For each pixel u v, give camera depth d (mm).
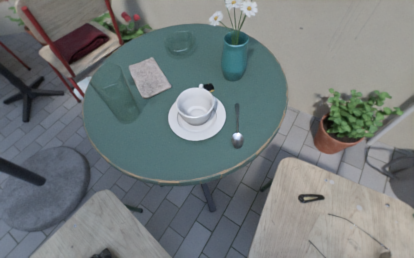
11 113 1635
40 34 868
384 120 1108
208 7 1211
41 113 1605
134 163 491
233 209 1096
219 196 1139
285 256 587
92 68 1834
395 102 1013
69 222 697
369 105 982
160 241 1050
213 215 1090
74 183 1191
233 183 1170
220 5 1158
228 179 1185
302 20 975
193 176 460
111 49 1189
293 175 705
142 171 478
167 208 1133
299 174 705
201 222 1078
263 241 612
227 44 503
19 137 1500
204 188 1103
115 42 1221
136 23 1711
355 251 580
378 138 1148
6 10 2081
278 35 1092
